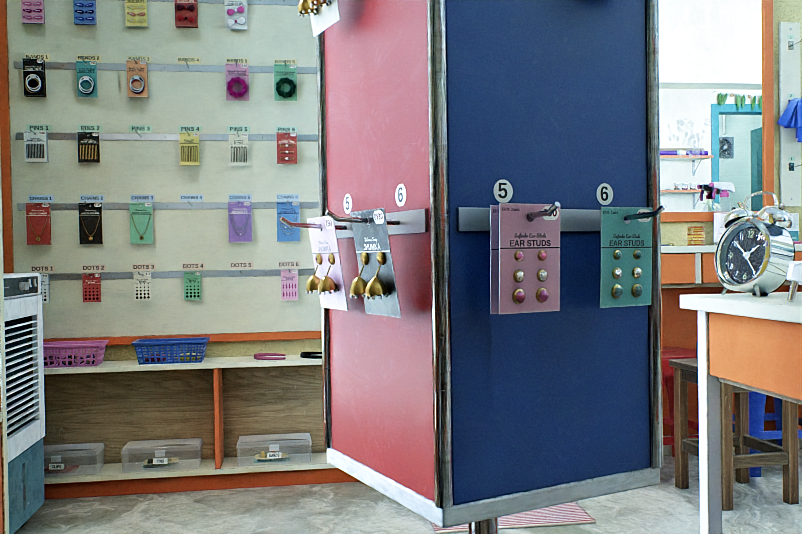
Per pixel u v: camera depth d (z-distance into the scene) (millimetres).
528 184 693
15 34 2826
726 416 2499
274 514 2539
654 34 755
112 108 2876
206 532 2384
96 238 2845
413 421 696
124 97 2881
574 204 717
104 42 2869
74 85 2857
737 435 2802
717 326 1207
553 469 708
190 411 2939
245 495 2748
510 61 683
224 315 2943
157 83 2897
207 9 2918
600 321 733
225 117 2933
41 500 2471
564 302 713
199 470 2792
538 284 652
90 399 2889
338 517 2499
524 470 693
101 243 2848
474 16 665
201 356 2807
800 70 3252
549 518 2432
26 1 2791
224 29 2927
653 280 759
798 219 3249
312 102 2977
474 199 666
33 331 2466
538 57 697
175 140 2909
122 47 2878
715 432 1237
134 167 2890
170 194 2909
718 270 1231
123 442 2907
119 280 2889
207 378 2946
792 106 3190
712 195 3157
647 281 723
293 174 2971
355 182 792
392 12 713
